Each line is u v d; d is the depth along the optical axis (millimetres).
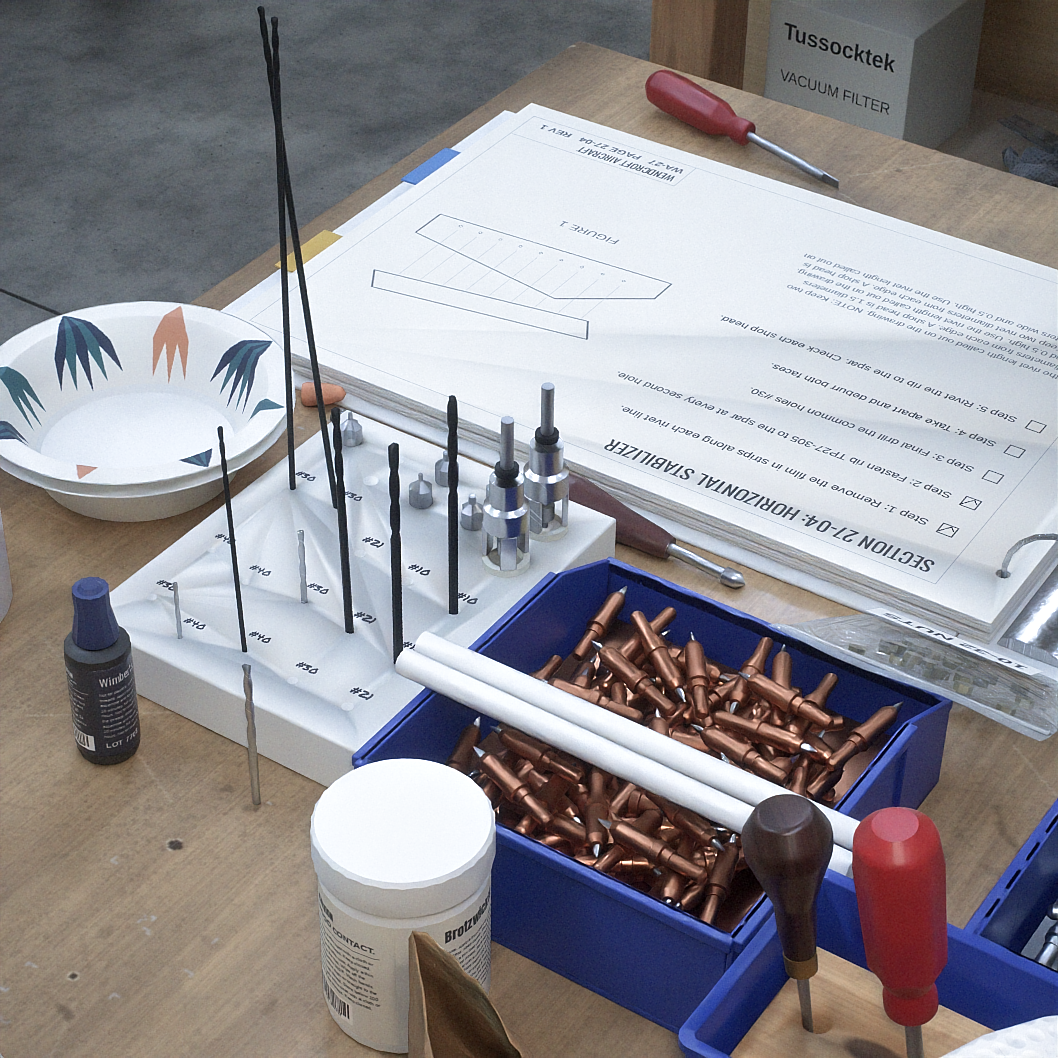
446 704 1087
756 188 1539
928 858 826
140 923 1058
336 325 1405
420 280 1445
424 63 3702
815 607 1237
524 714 1048
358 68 3686
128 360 1354
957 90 3085
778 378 1368
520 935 1038
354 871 942
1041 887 1034
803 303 1431
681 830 1048
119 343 1351
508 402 1345
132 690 1120
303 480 1262
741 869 1043
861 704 1134
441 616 1176
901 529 1259
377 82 3651
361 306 1421
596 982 1025
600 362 1378
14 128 3520
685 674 1137
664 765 1034
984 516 1269
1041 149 3101
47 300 3154
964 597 1215
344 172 3432
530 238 1486
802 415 1340
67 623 1218
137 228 3301
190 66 3683
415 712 1064
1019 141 3117
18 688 1178
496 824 1010
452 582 1167
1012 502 1279
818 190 1575
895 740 1055
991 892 983
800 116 1655
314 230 1526
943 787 1133
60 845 1094
